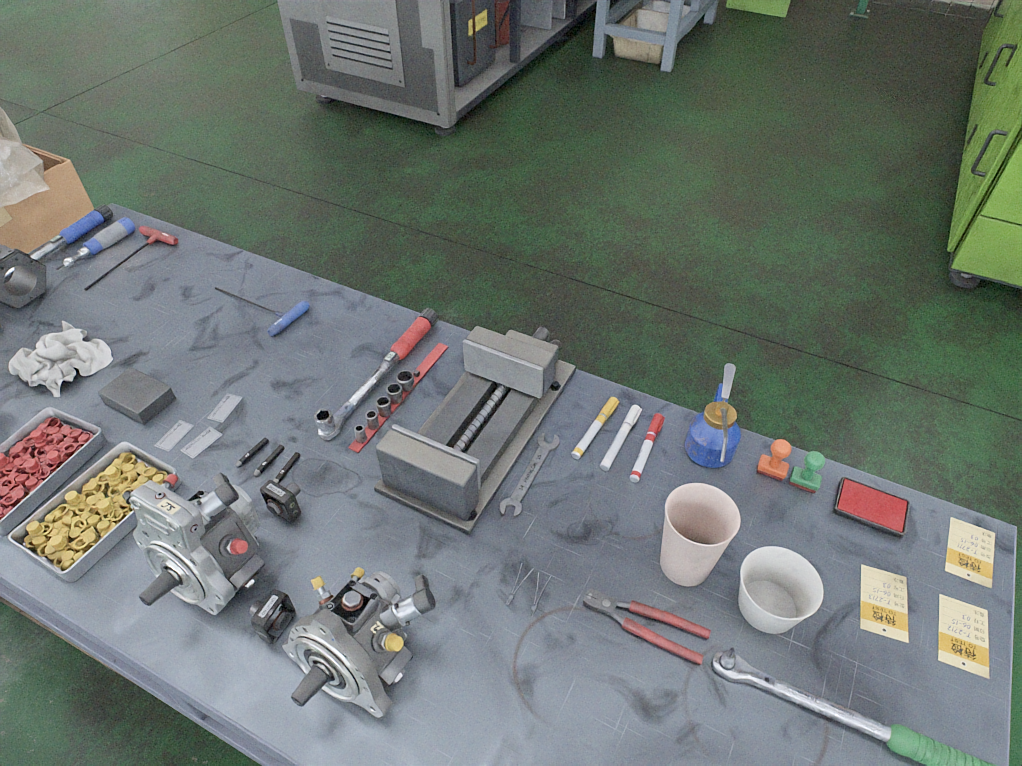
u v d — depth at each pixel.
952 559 1.011
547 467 1.122
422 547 1.023
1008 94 2.228
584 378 1.258
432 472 0.988
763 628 0.926
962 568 1.001
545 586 0.981
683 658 0.912
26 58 3.551
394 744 0.840
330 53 2.938
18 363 1.219
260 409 1.205
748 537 1.036
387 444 1.020
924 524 1.052
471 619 0.948
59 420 1.163
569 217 2.589
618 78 3.411
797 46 3.687
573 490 1.092
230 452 1.141
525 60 3.321
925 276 2.355
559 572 0.996
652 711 0.867
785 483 1.102
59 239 1.501
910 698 0.879
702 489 0.945
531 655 0.914
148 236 1.545
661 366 2.059
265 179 2.764
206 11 4.006
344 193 2.696
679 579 0.970
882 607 0.960
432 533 1.039
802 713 0.866
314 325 1.353
